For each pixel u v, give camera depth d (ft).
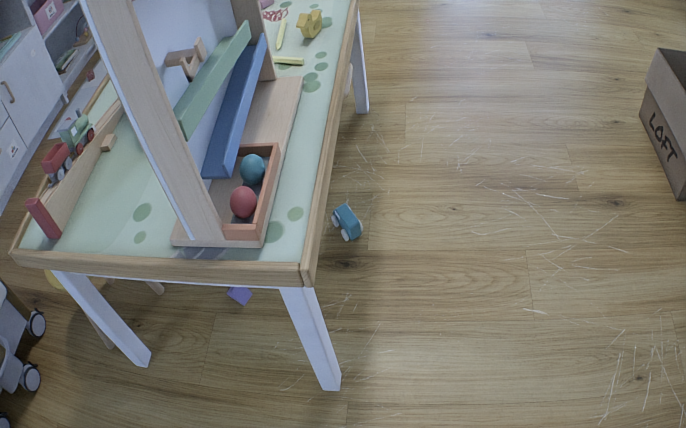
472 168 4.507
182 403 3.370
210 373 3.515
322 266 4.025
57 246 2.286
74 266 2.216
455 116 4.999
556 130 4.705
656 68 4.093
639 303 3.381
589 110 4.850
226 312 3.848
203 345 3.675
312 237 2.066
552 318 3.450
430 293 3.740
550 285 3.628
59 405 3.378
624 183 4.160
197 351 3.645
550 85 5.177
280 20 3.419
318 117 2.626
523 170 4.415
